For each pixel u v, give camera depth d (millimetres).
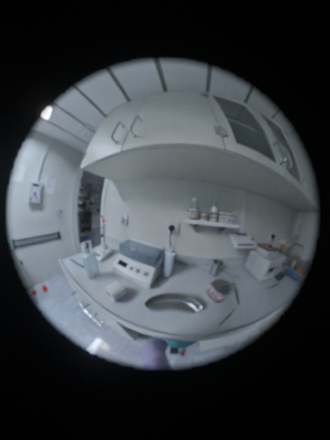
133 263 336
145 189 545
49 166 352
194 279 337
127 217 575
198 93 136
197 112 163
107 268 330
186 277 356
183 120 180
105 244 452
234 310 107
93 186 3129
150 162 324
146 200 546
